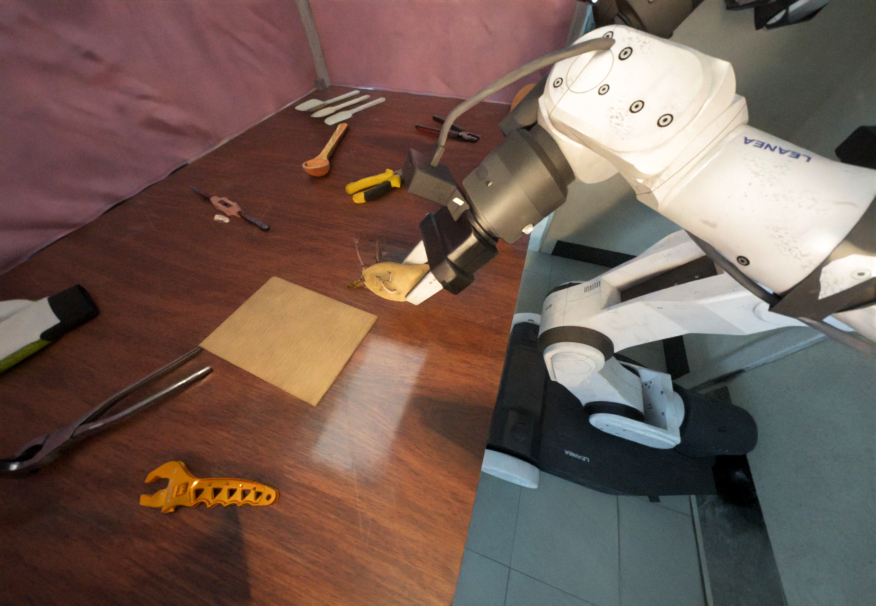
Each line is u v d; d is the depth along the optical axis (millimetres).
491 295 427
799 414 636
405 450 302
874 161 258
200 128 686
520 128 257
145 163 601
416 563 248
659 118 168
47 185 485
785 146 160
